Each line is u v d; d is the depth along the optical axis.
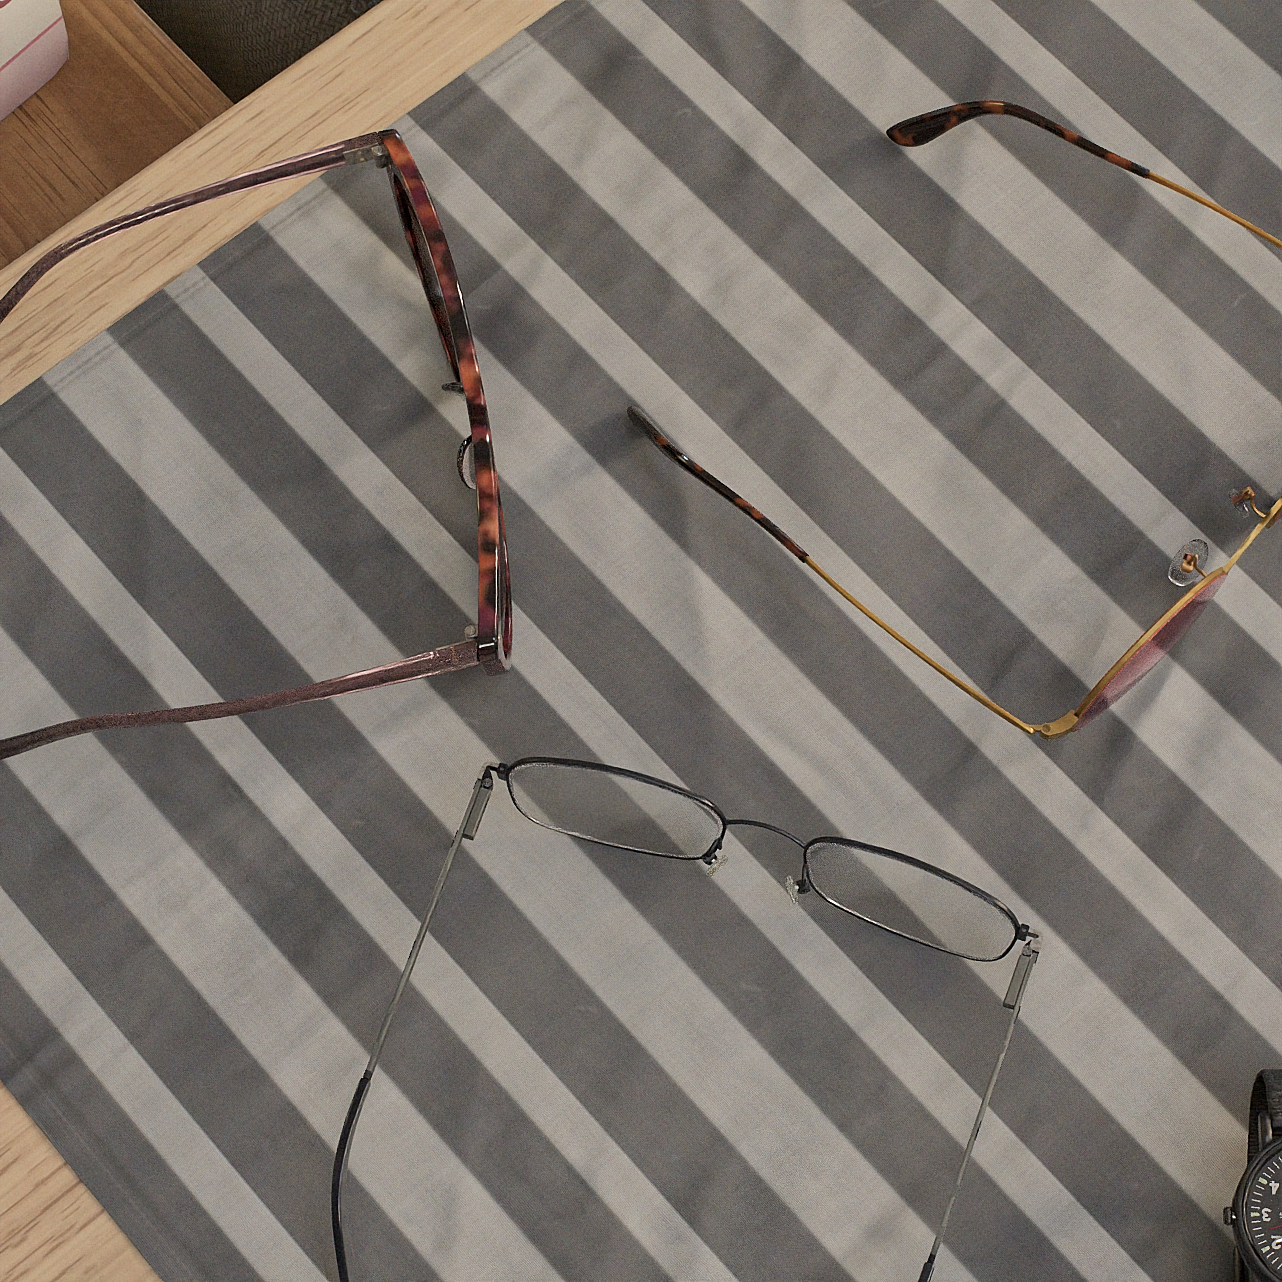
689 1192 0.749
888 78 0.872
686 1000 0.768
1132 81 0.869
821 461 0.825
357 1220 0.749
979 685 0.799
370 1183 0.752
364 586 0.815
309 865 0.785
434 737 0.797
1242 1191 0.694
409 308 0.847
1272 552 0.811
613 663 0.804
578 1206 0.748
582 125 0.869
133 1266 0.746
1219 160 0.858
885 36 0.877
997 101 0.838
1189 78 0.869
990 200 0.855
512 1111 0.758
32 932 0.780
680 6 0.883
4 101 1.048
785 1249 0.743
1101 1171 0.748
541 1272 0.742
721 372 0.837
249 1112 0.760
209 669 0.807
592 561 0.816
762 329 0.841
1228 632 0.803
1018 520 0.817
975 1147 0.751
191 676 0.806
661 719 0.798
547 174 0.863
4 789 0.795
